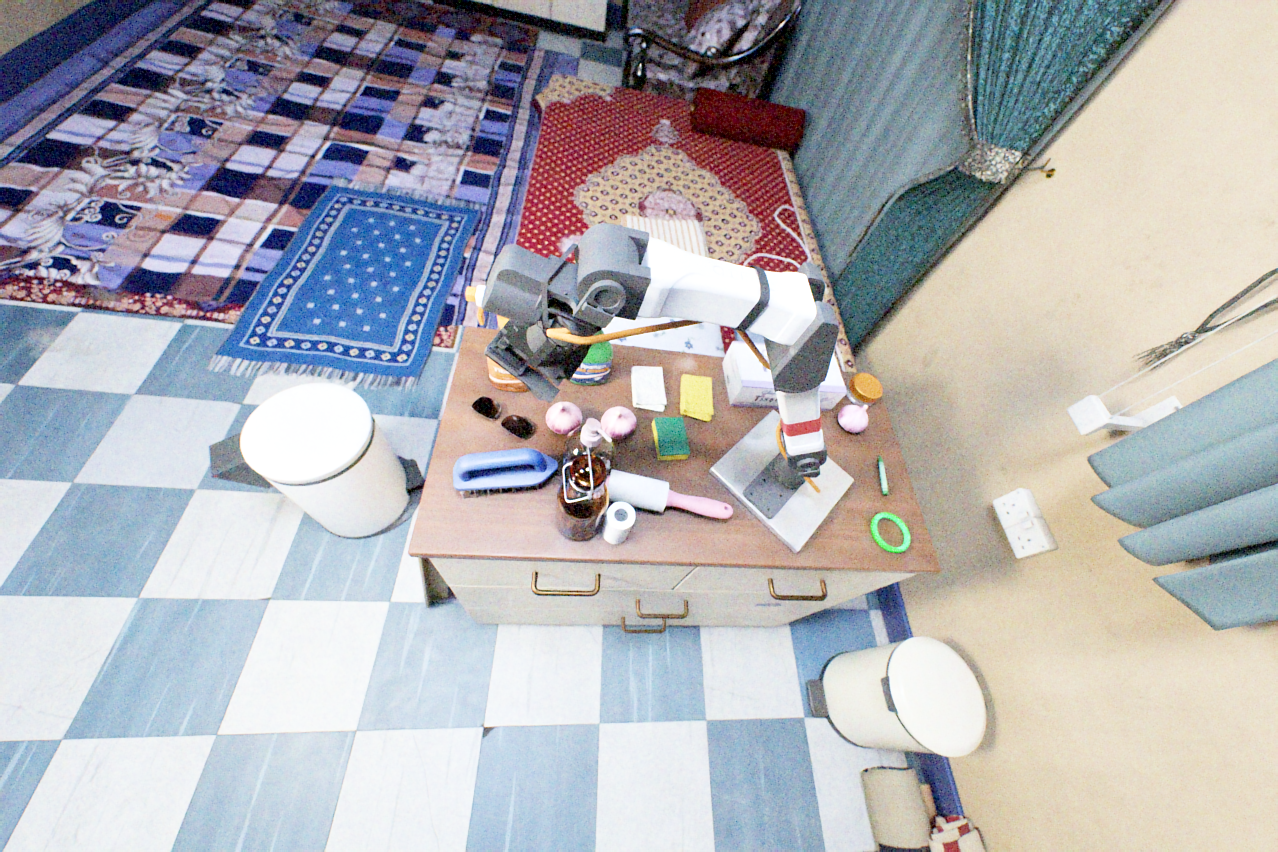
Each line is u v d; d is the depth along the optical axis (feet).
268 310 5.630
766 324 1.636
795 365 1.737
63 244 5.549
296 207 6.600
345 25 9.434
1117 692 3.037
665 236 5.731
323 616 4.148
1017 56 3.600
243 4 9.080
